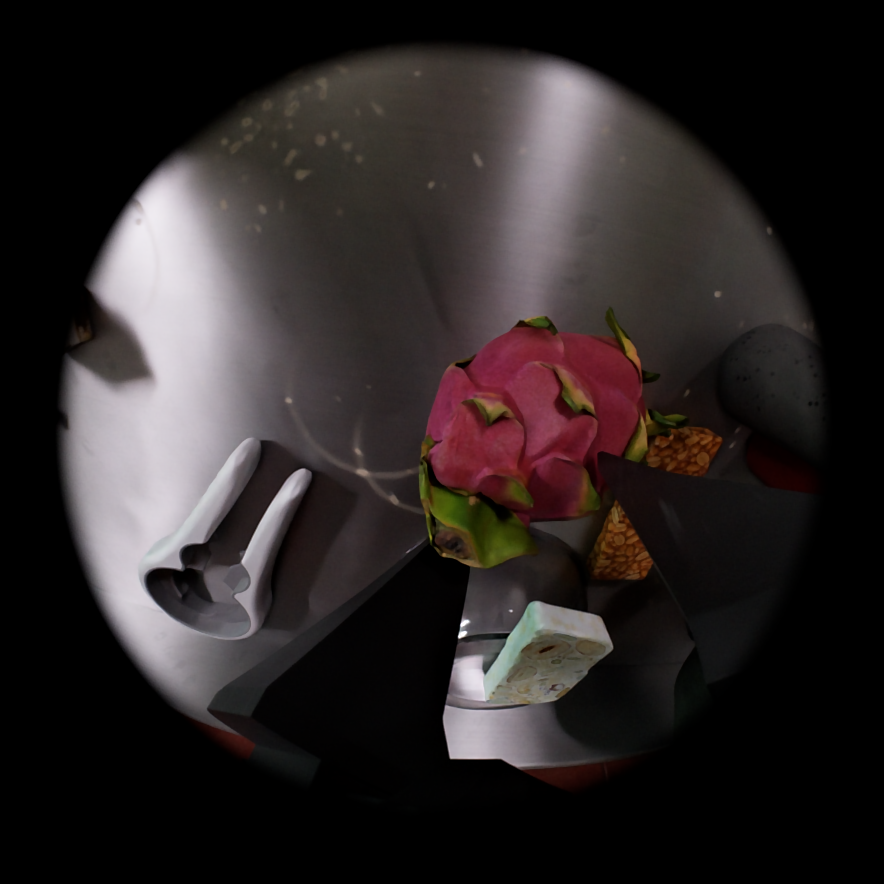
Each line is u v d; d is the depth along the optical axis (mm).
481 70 109
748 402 134
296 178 129
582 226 136
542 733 258
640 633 287
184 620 252
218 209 134
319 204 134
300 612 277
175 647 270
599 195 130
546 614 151
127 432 192
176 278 148
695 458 175
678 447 171
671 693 290
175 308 155
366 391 176
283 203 134
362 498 212
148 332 161
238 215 136
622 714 273
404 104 116
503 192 131
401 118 118
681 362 164
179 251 142
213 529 193
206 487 212
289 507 181
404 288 151
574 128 118
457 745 245
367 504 214
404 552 235
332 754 57
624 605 264
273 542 195
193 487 212
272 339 163
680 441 169
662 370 167
